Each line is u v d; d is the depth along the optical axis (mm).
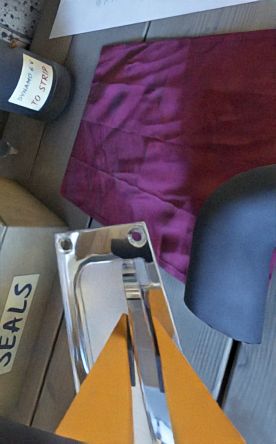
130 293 123
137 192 280
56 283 341
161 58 301
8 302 309
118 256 155
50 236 332
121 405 82
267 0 230
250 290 161
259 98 213
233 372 184
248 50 230
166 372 97
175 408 81
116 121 330
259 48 223
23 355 334
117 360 104
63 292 157
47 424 294
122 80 338
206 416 78
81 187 349
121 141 316
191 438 71
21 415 328
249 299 160
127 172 297
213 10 268
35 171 449
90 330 155
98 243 161
